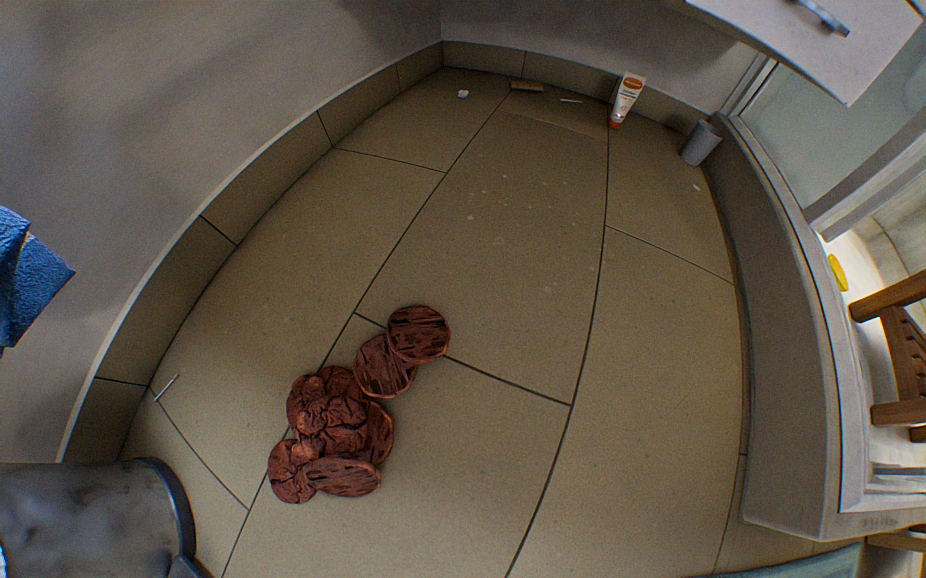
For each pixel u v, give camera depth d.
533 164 0.443
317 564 0.158
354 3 0.330
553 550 0.173
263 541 0.162
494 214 0.379
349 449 0.201
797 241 0.228
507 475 0.216
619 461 0.215
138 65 0.116
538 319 0.299
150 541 0.091
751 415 0.216
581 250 0.349
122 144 0.140
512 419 0.244
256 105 0.289
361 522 0.188
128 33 0.086
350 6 0.328
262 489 0.193
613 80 0.554
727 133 0.411
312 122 0.399
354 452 0.203
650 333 0.286
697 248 0.356
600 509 0.191
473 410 0.249
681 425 0.227
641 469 0.208
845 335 0.131
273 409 0.240
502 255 0.343
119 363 0.182
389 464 0.220
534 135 0.495
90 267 0.139
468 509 0.199
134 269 0.198
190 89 0.188
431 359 0.249
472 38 0.615
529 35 0.550
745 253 0.327
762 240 0.289
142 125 0.153
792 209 0.249
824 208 0.187
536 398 0.254
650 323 0.293
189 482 0.178
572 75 0.598
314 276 0.327
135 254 0.195
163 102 0.164
